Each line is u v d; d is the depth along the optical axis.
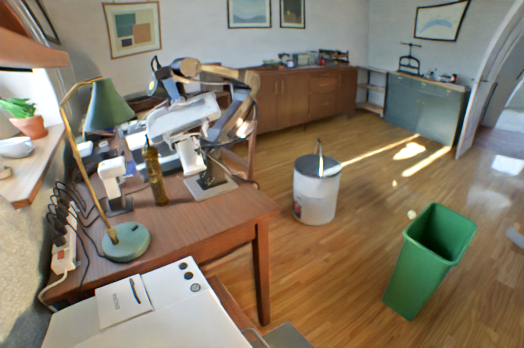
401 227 1.753
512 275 1.261
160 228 0.708
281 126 3.150
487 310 1.085
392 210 1.939
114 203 0.744
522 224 1.651
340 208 1.998
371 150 2.951
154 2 2.088
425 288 0.949
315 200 1.732
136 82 2.395
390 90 3.614
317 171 1.699
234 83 0.896
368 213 1.925
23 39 0.165
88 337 0.370
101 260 0.578
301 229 1.803
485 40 2.611
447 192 2.115
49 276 0.549
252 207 0.796
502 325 1.029
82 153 1.030
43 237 0.589
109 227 0.582
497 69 2.532
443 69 3.134
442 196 2.063
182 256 0.705
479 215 1.773
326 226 1.820
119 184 0.884
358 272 1.433
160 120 0.643
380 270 1.426
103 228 0.694
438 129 3.122
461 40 2.794
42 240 0.578
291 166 2.624
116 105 0.490
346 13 3.561
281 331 0.497
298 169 1.708
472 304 1.113
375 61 4.158
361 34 3.938
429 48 3.194
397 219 1.837
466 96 2.753
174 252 0.634
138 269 0.587
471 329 1.009
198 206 0.803
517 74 3.574
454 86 2.732
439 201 1.999
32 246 0.523
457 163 2.652
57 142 0.910
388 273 1.396
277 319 1.190
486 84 2.487
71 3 1.754
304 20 3.191
